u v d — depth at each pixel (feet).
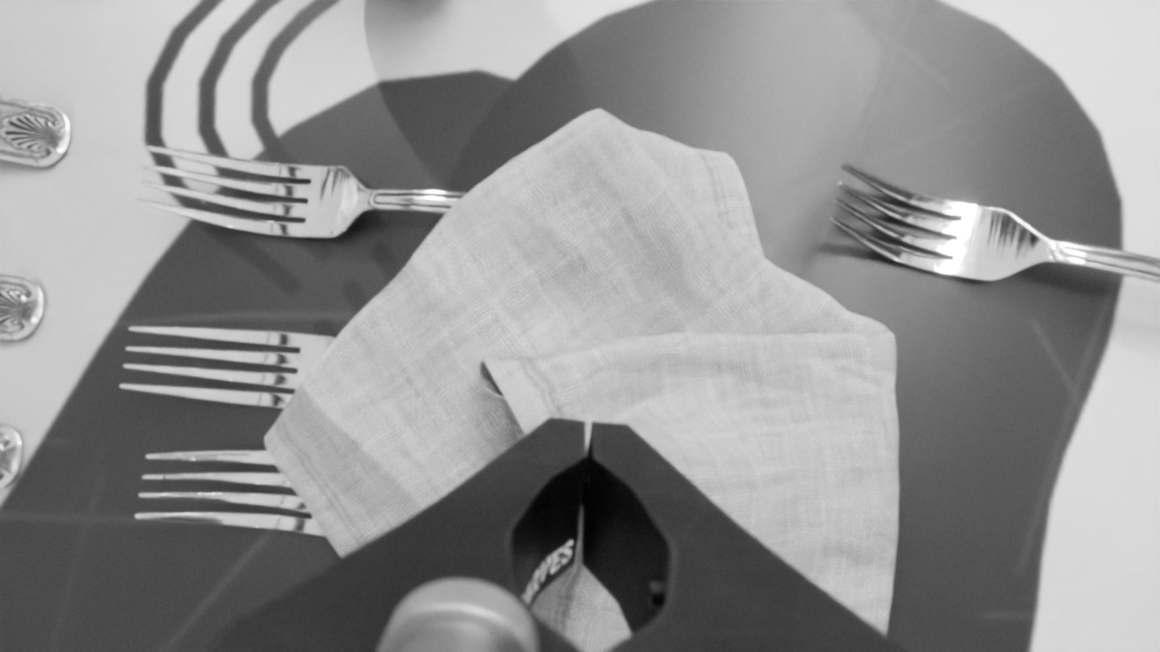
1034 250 0.615
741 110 0.668
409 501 0.579
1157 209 0.651
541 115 0.670
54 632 0.624
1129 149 0.658
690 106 0.669
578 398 0.519
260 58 0.681
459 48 0.679
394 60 0.679
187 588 0.626
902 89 0.668
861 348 0.590
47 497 0.637
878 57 0.672
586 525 0.402
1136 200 0.652
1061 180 0.655
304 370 0.636
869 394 0.593
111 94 0.679
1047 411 0.632
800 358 0.594
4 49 0.686
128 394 0.647
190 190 0.631
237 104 0.676
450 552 0.274
